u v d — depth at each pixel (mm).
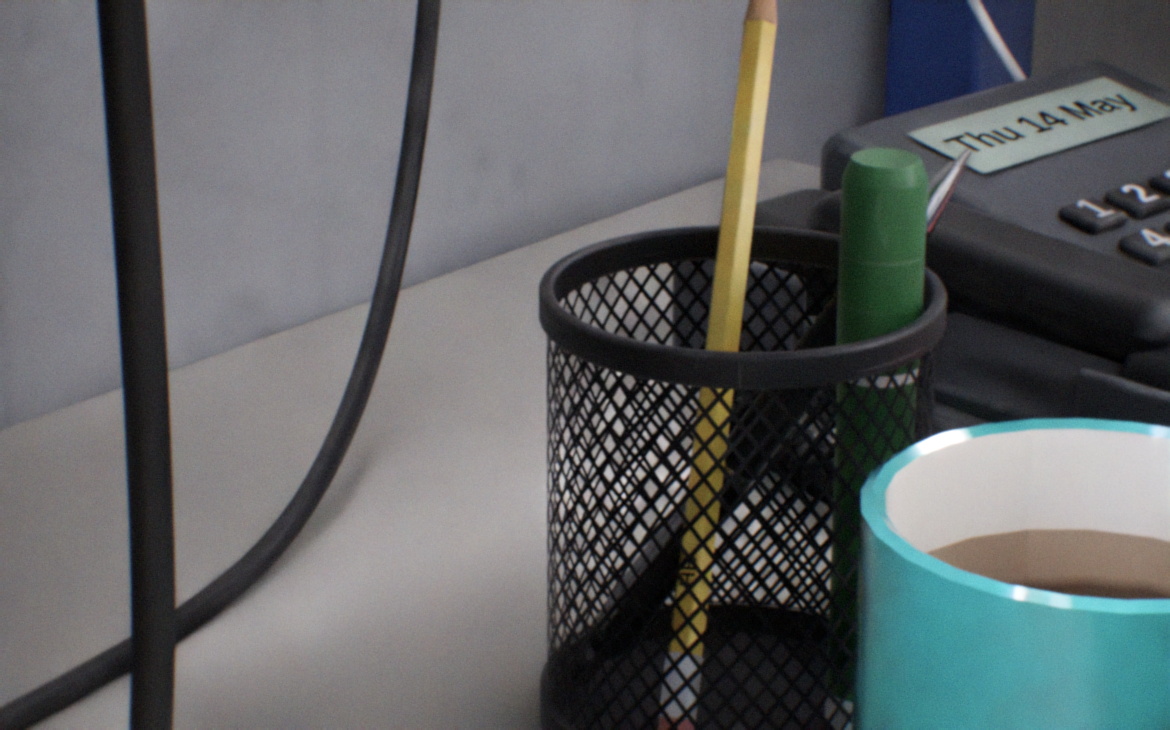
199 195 796
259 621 643
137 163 381
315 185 832
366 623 642
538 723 597
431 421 760
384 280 728
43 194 753
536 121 903
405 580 664
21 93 739
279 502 708
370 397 777
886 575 452
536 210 913
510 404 772
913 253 547
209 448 742
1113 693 432
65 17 745
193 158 791
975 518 500
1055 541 505
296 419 761
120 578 665
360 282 856
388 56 843
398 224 735
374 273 860
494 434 752
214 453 738
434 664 623
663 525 541
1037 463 500
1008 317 716
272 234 822
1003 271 714
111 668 611
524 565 673
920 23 1010
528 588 660
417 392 781
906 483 483
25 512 701
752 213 591
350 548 681
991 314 721
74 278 768
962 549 500
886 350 533
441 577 666
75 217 763
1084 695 433
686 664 567
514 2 881
